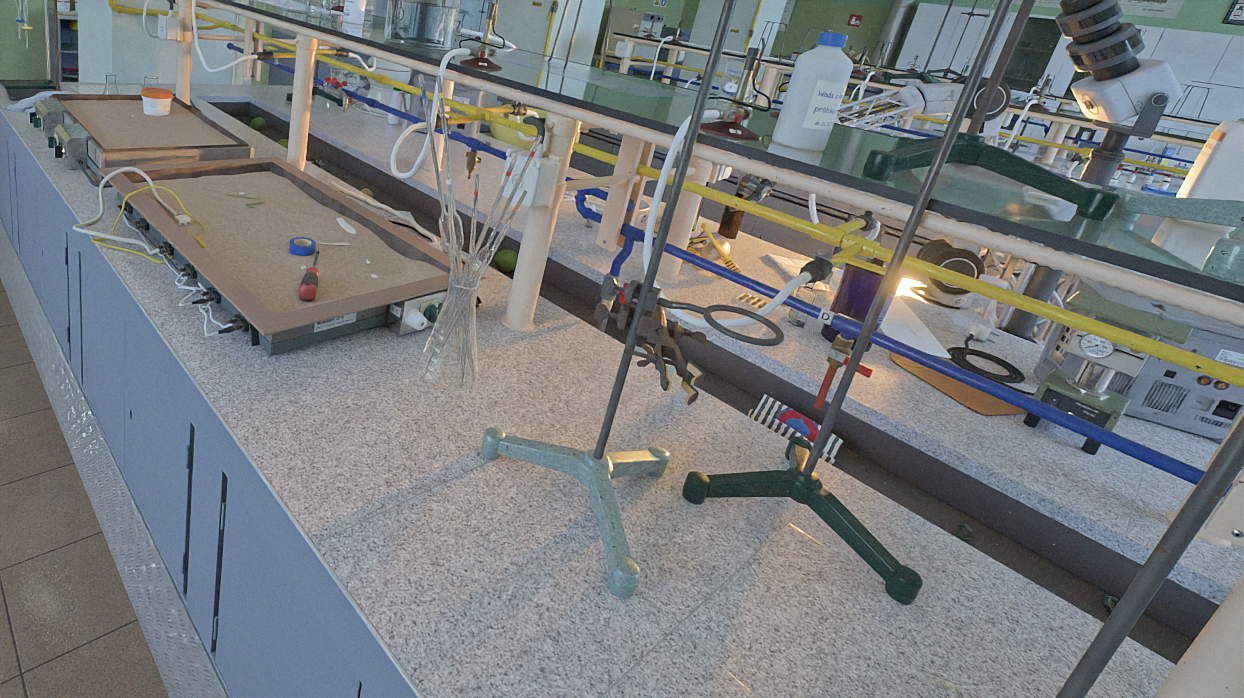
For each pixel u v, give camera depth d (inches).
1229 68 240.91
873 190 33.33
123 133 79.13
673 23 412.38
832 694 27.29
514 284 52.51
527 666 26.58
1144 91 60.35
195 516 46.17
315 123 110.82
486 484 35.99
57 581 64.54
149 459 53.82
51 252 77.82
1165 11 260.32
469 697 25.10
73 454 79.22
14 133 84.32
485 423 41.01
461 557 31.17
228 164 72.41
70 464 78.79
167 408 48.79
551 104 48.38
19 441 81.10
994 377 56.35
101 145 70.74
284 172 73.60
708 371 58.93
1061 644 31.30
